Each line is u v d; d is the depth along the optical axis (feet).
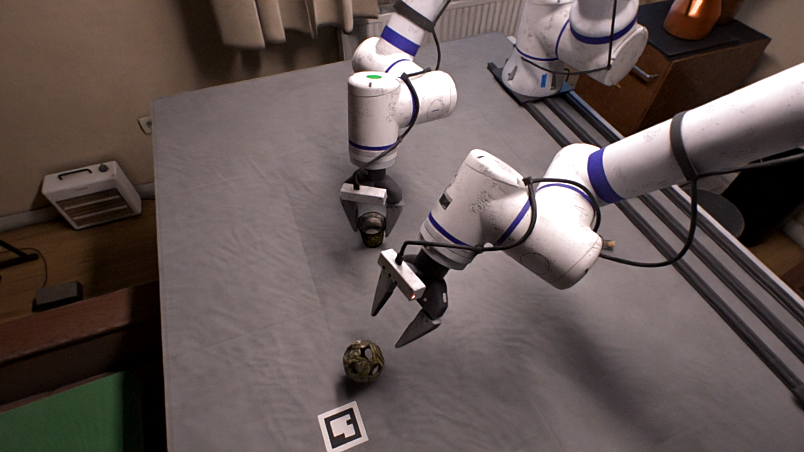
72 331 3.640
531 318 3.001
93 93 5.732
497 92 4.690
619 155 1.979
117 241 6.621
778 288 3.094
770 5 6.174
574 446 2.493
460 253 2.111
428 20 2.883
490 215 1.997
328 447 2.482
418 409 2.617
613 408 2.627
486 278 3.203
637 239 3.440
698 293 3.134
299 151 4.072
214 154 4.039
